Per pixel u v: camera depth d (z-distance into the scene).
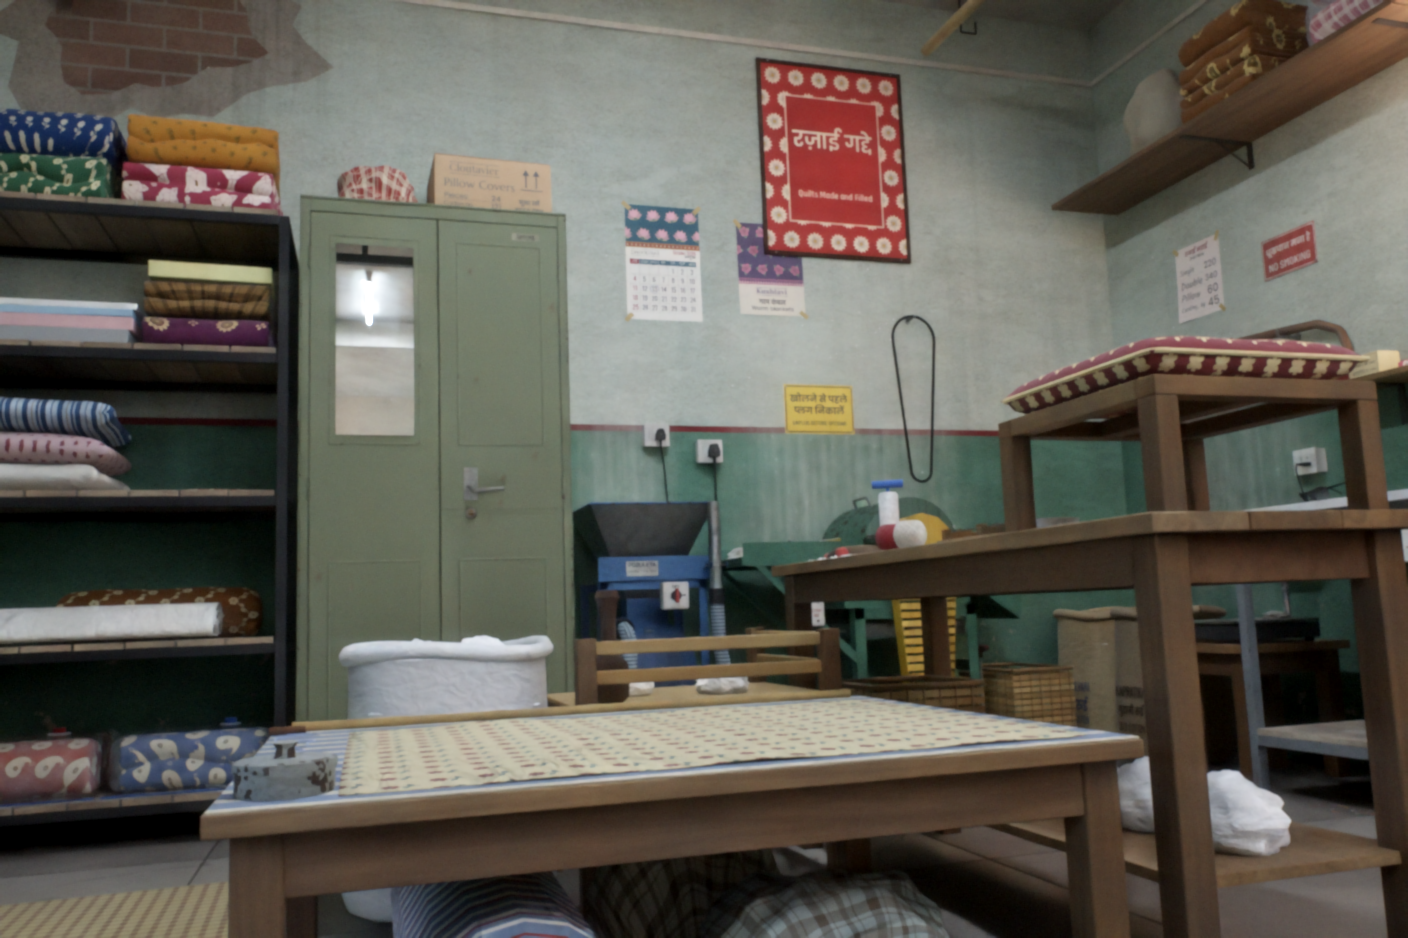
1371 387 1.688
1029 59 4.954
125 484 3.561
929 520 3.862
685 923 1.770
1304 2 3.894
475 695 2.247
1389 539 1.661
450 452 3.493
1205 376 1.598
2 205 3.205
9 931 2.264
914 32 4.793
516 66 4.241
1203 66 3.920
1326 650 3.593
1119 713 4.034
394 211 3.535
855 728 1.648
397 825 1.206
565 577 3.551
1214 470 4.308
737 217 4.436
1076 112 4.995
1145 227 4.691
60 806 3.060
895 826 1.376
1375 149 3.620
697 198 4.394
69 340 3.245
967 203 4.764
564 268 3.678
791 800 1.341
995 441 4.657
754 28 4.565
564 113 4.274
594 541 3.866
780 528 4.324
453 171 3.718
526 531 3.532
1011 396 1.922
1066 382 1.779
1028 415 1.867
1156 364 1.601
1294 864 1.559
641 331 4.256
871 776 1.344
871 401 4.510
